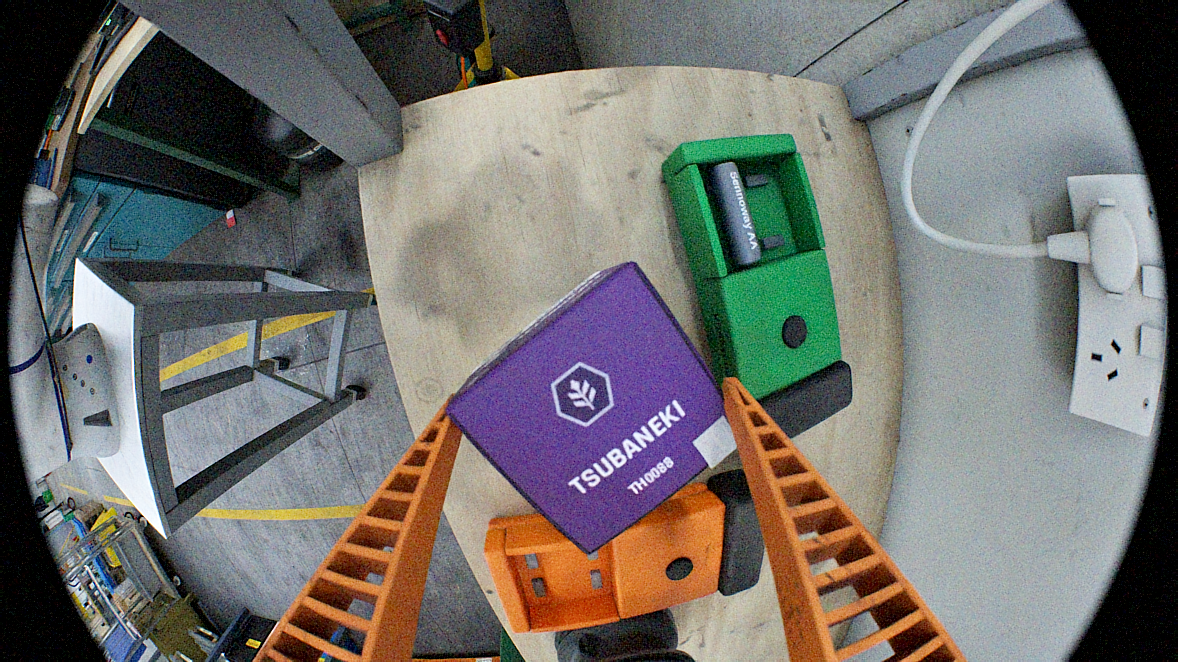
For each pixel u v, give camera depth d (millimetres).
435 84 934
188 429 869
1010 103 66
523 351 105
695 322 187
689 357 113
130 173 248
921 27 109
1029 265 91
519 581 168
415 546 75
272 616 998
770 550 73
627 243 177
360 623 50
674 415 114
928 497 189
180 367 844
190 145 372
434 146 157
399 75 907
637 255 179
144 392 187
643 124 172
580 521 114
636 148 173
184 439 865
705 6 342
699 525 165
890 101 152
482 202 165
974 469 143
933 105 92
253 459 448
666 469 116
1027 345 100
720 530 168
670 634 184
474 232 166
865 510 233
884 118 174
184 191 470
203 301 294
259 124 575
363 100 103
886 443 226
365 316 985
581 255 174
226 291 875
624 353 110
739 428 101
